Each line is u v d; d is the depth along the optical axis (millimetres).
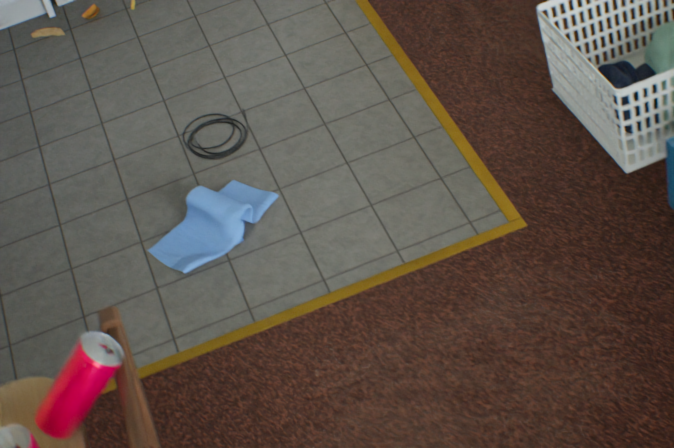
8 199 3137
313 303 2661
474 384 2421
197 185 3024
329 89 3190
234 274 2777
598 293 2521
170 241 2889
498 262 2639
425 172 2889
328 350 2560
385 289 2650
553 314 2506
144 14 3628
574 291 2538
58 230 3010
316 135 3068
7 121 3383
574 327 2472
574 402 2343
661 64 2777
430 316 2570
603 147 2826
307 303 2665
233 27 3484
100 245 2940
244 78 3300
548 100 2983
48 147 3259
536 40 3159
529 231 2685
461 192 2816
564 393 2363
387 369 2493
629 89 2596
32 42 3644
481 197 2791
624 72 2879
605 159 2797
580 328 2467
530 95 3009
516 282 2588
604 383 2360
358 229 2799
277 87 3242
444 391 2424
